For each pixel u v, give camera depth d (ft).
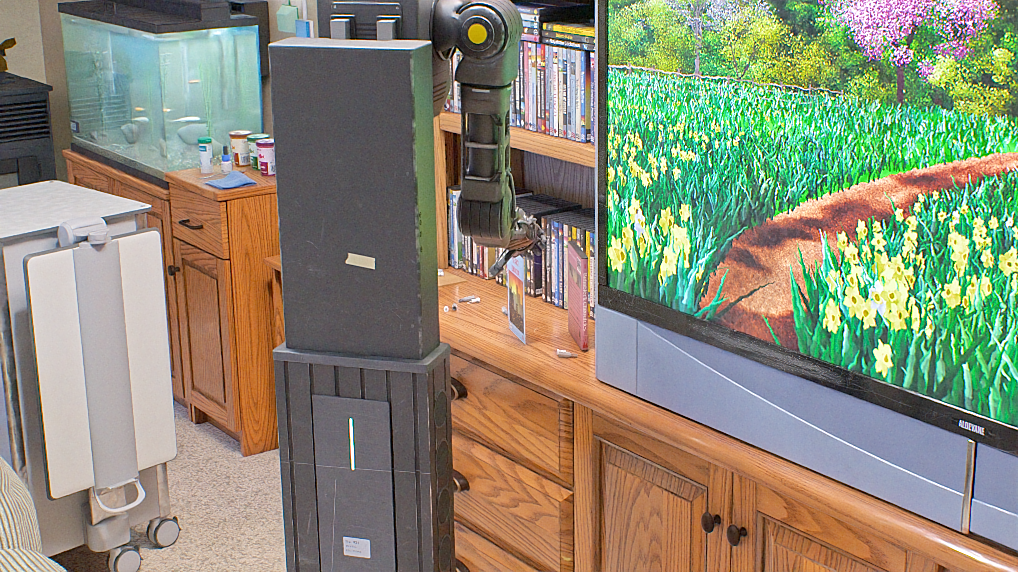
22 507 9.887
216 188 14.318
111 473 12.056
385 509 8.310
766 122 8.110
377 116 7.782
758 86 8.112
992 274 7.110
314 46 7.783
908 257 7.493
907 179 7.416
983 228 7.106
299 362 8.236
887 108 7.440
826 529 8.215
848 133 7.666
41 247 11.707
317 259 8.095
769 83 8.044
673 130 8.709
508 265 10.575
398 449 8.197
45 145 18.977
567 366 9.947
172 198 15.048
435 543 8.328
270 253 14.587
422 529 8.283
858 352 7.864
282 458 8.426
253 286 14.558
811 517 8.292
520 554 10.741
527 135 10.972
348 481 8.332
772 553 8.613
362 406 8.184
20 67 21.242
